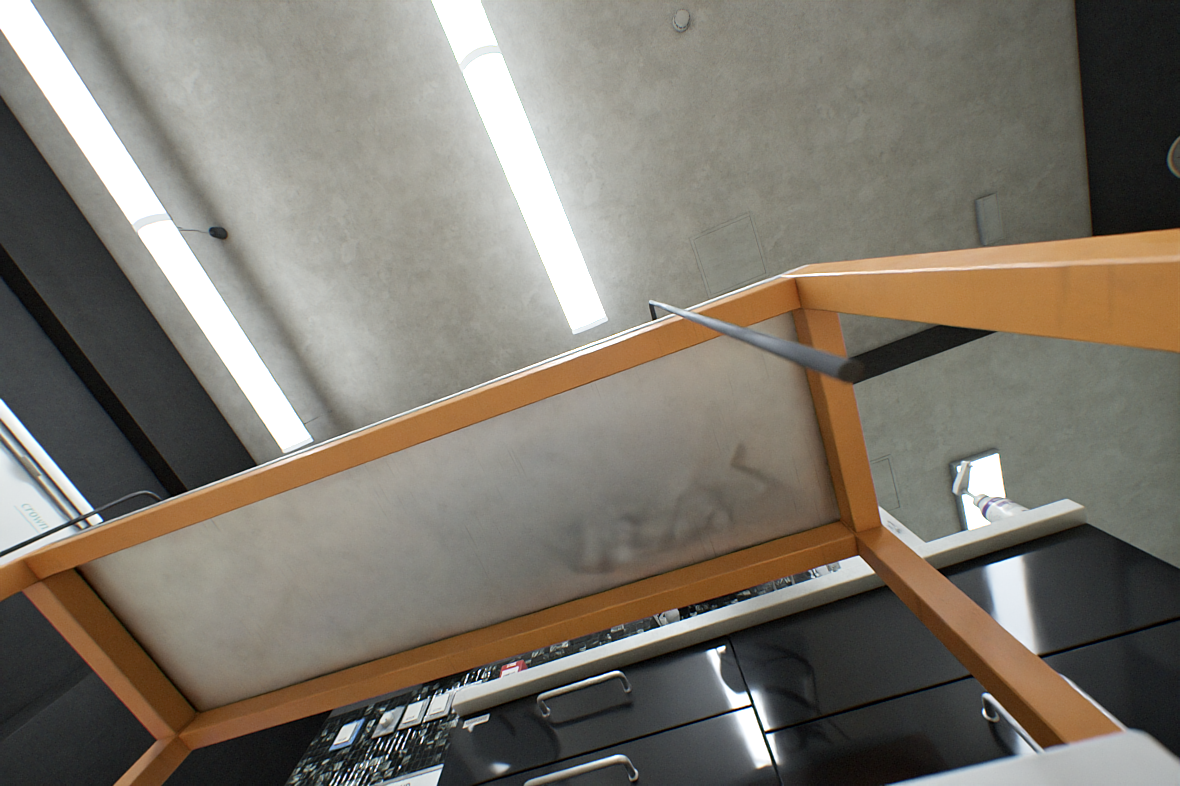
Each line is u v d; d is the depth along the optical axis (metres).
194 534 0.569
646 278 2.762
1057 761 0.091
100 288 2.611
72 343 2.395
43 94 2.491
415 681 0.591
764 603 0.722
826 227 2.667
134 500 2.478
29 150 2.528
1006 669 0.333
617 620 0.559
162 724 0.618
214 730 0.621
